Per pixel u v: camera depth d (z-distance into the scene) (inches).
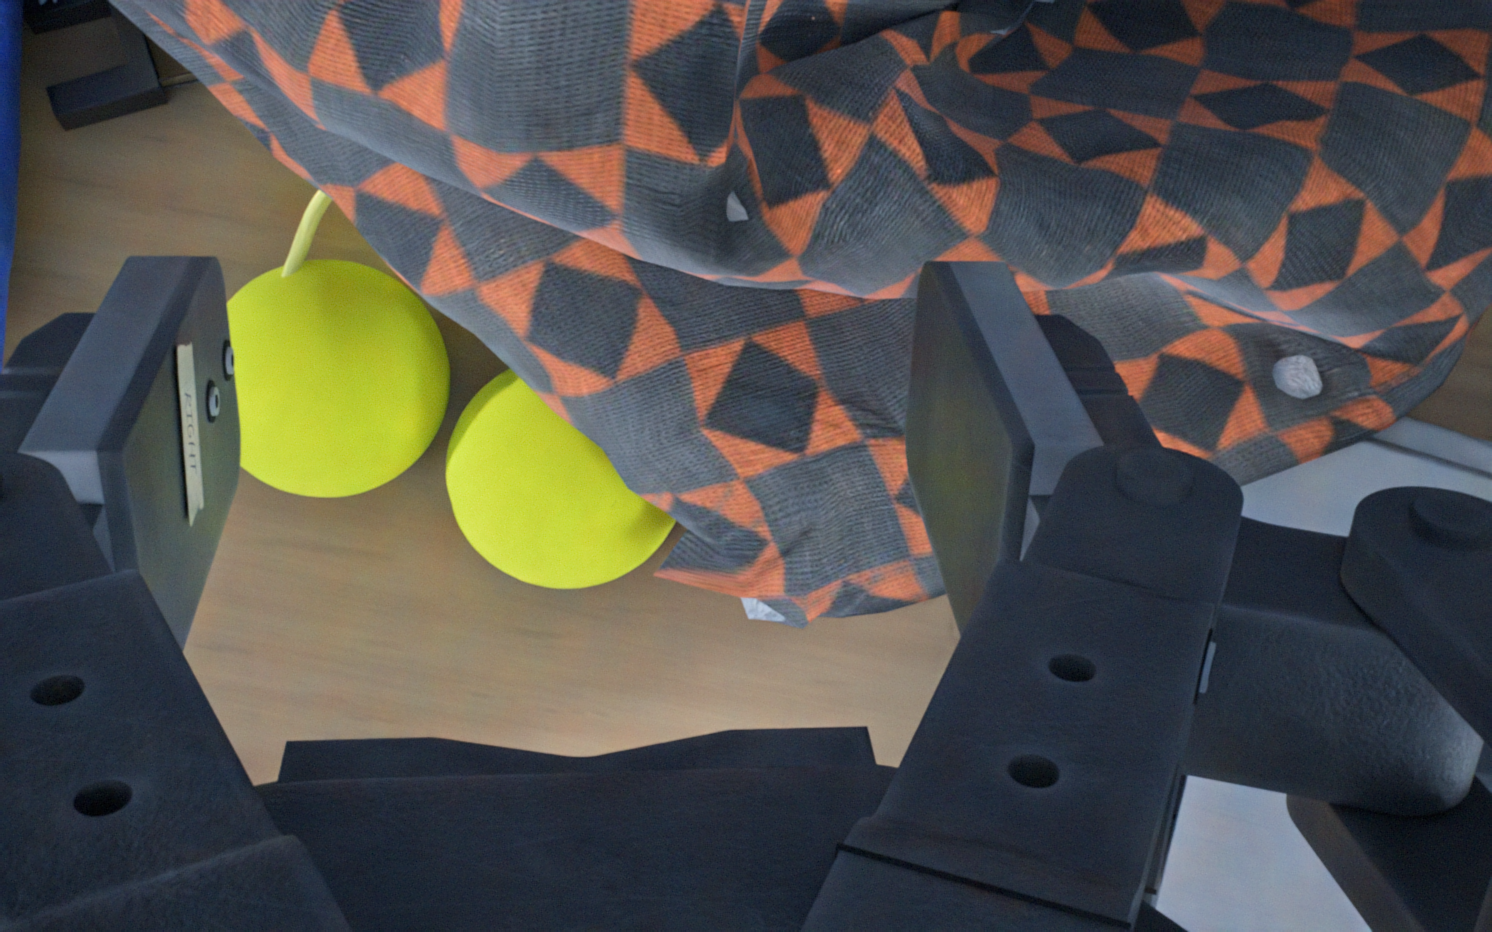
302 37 6.55
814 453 8.16
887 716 9.29
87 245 9.16
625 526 8.29
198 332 5.55
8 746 3.19
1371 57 8.29
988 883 2.87
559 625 9.13
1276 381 8.65
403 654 9.00
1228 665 4.60
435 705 8.97
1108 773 3.28
